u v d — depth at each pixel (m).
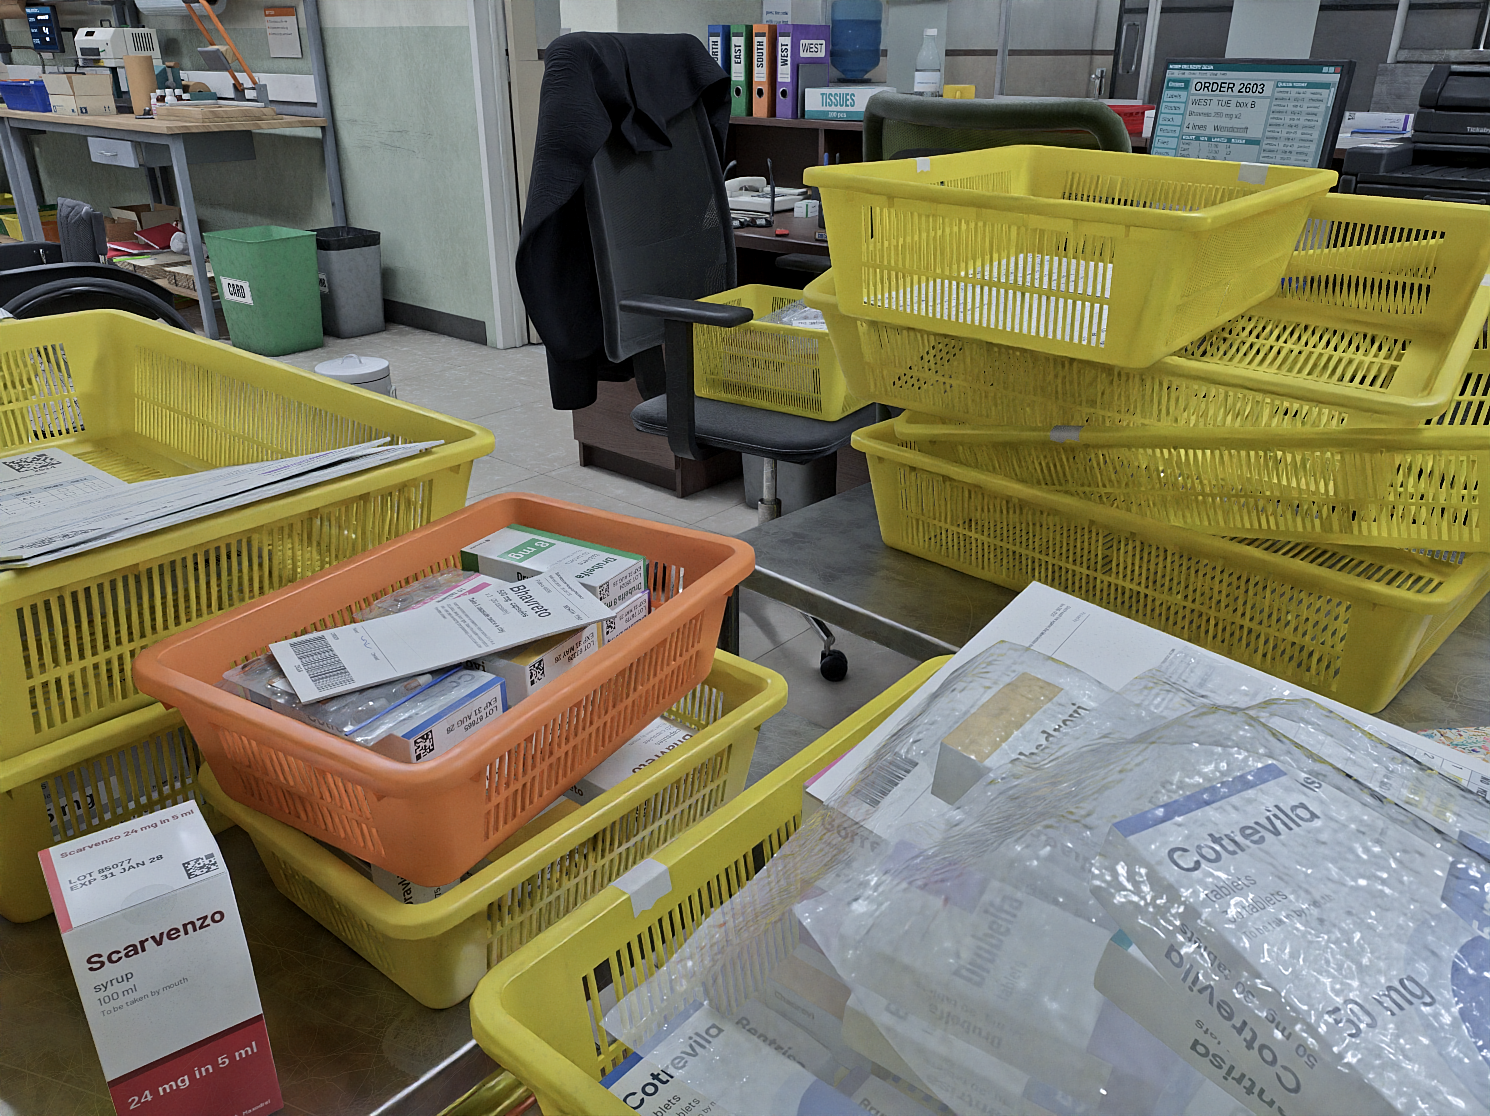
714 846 0.478
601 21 3.217
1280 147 2.227
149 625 0.563
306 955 0.548
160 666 0.499
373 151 4.936
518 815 0.507
